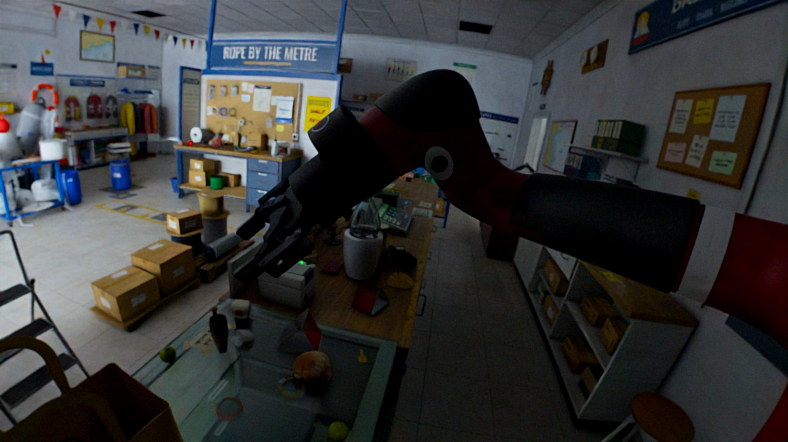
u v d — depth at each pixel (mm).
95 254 2629
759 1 993
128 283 1897
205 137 4633
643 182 2069
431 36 5712
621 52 2515
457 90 308
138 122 6527
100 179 4985
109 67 5749
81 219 3286
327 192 331
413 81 319
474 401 1840
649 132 2041
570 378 1933
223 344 744
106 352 1616
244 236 409
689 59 1594
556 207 307
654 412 1074
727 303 192
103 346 1651
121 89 6122
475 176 373
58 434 280
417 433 1578
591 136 3074
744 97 1155
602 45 2891
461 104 311
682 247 212
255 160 4167
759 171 1065
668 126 1797
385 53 6416
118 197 4238
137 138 7112
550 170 4283
